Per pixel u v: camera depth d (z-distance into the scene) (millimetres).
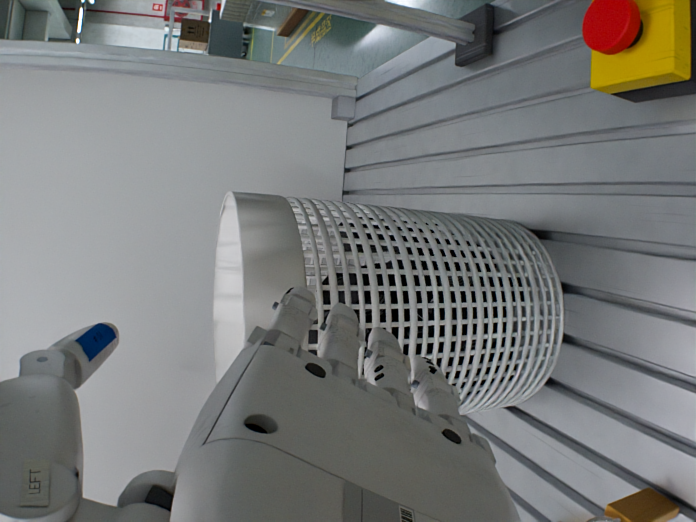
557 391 405
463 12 1839
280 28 4592
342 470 79
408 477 88
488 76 522
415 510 78
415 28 493
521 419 447
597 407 366
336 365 144
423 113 638
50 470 72
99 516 70
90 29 10374
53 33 9740
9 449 74
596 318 368
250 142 850
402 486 84
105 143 760
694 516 274
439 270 363
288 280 309
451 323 352
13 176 710
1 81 679
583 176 382
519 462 445
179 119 799
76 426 89
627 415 346
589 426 368
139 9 11026
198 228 837
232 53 7500
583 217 383
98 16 10686
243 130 843
